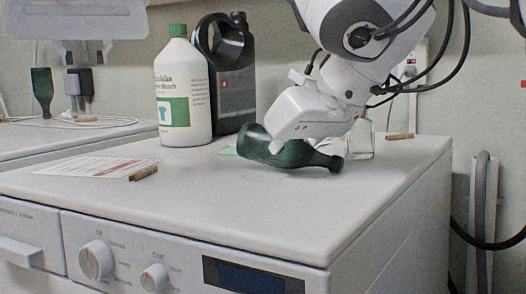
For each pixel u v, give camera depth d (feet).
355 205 1.900
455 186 3.762
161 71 3.188
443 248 3.300
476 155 3.633
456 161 3.721
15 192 2.395
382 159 2.707
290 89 2.144
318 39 1.883
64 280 2.328
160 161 2.859
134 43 5.383
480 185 3.279
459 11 3.507
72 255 2.225
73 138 3.858
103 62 2.378
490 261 3.554
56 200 2.211
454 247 3.858
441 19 3.585
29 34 2.154
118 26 2.266
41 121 5.099
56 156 3.684
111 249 2.054
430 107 3.751
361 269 1.776
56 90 6.334
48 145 3.624
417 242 2.583
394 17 1.901
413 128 3.817
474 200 3.359
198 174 2.503
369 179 2.286
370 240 1.848
